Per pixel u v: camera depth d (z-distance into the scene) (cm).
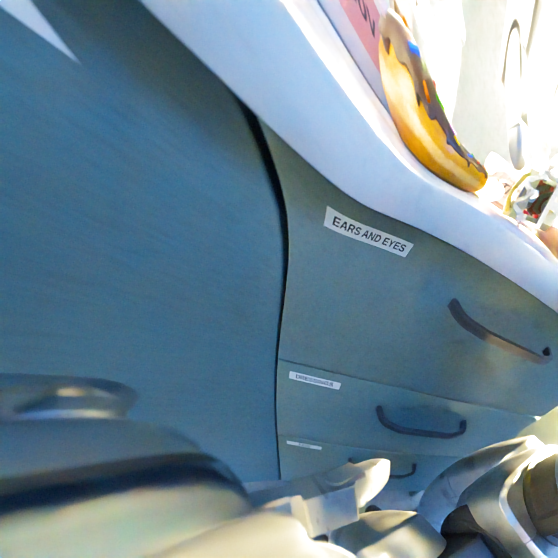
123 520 6.0
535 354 30.6
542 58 16.3
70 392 10.8
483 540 19.8
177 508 6.3
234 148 11.5
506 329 30.8
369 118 10.4
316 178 12.1
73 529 5.8
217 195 12.4
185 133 11.4
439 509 45.9
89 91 11.1
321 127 10.2
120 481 6.4
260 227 13.2
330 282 18.0
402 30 14.2
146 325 16.9
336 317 21.5
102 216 13.2
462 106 42.1
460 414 44.7
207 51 9.5
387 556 15.5
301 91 9.7
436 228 16.3
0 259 14.5
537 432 104.4
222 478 7.2
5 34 10.8
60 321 16.6
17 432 7.3
